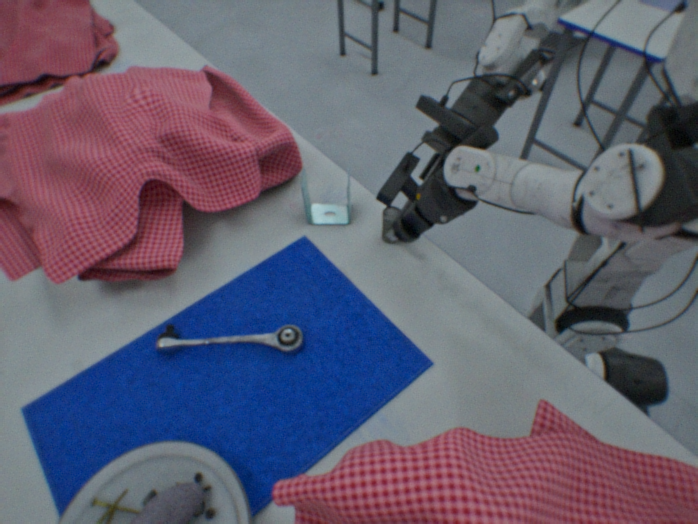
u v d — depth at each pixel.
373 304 0.844
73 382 0.772
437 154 0.856
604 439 0.685
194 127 0.891
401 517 0.469
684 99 0.538
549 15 0.769
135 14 1.656
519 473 0.498
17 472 0.689
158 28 1.579
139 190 0.832
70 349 0.816
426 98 0.790
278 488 0.521
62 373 0.787
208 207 0.887
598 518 0.524
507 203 0.620
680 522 0.530
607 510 0.533
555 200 0.538
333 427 0.708
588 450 0.571
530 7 0.757
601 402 0.719
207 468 0.646
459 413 0.718
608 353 1.204
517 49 0.764
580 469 0.548
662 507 0.553
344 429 0.705
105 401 0.749
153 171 0.843
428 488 0.462
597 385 0.736
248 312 0.844
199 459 0.650
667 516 0.538
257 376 0.766
